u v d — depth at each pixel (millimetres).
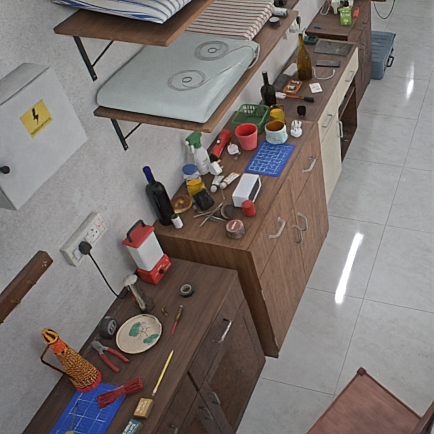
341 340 2835
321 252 3269
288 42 3373
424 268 3167
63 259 1750
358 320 2921
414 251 3262
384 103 4388
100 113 1764
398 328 2881
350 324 2903
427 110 4308
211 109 1743
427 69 4752
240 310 2248
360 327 2889
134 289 1912
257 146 2581
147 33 1519
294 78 3233
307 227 2698
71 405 1754
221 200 2319
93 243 1837
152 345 1893
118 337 1921
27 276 1577
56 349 1625
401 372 2699
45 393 1771
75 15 1608
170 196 2322
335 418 2094
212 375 2077
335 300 3016
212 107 1731
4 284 1536
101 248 1928
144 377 1823
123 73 1817
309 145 2633
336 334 2861
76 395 1779
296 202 2581
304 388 2647
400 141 4029
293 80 3189
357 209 3526
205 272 2141
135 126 2004
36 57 1515
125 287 2094
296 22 3356
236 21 2122
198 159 2369
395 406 2124
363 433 2051
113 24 1562
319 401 2599
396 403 2133
